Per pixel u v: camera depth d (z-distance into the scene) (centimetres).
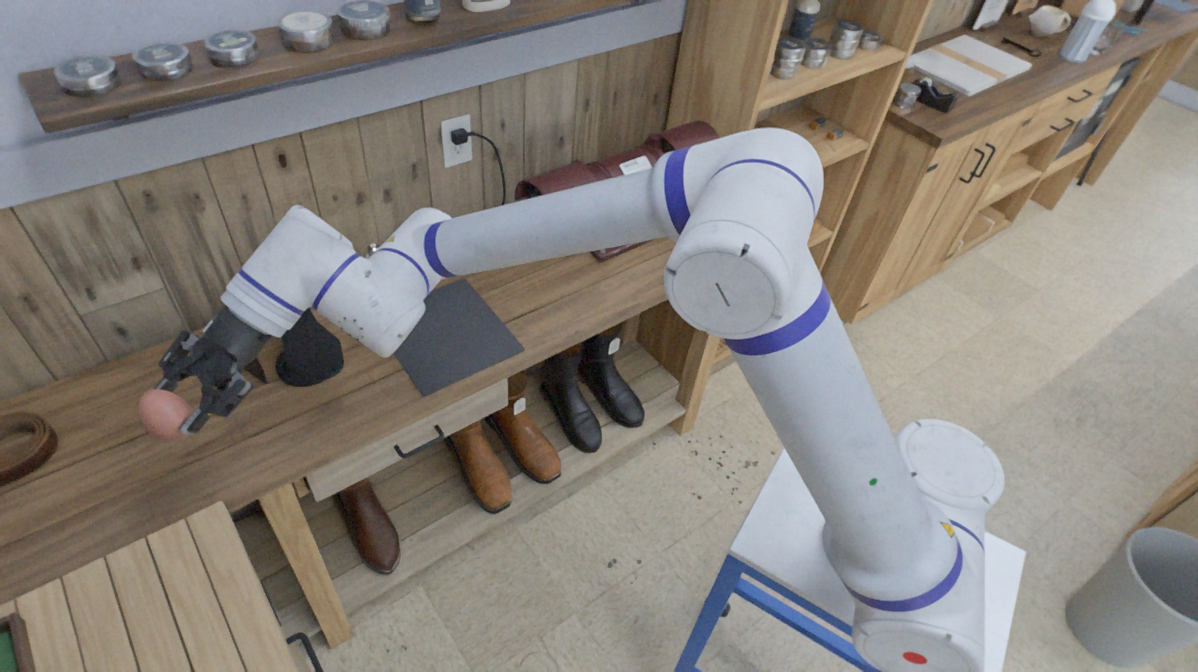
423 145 156.2
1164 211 356.5
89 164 117.0
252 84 111.5
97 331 137.9
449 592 197.2
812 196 73.3
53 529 116.4
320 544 189.3
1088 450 248.8
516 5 135.8
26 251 121.4
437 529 194.7
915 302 295.6
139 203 127.5
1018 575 125.2
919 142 217.8
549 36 155.8
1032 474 239.9
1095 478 240.8
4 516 117.3
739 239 63.2
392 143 151.2
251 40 112.6
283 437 131.5
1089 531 226.4
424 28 126.1
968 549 97.4
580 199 90.6
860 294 259.6
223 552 107.5
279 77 113.3
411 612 192.7
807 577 121.9
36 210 118.6
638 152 167.4
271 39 118.9
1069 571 216.2
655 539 212.9
